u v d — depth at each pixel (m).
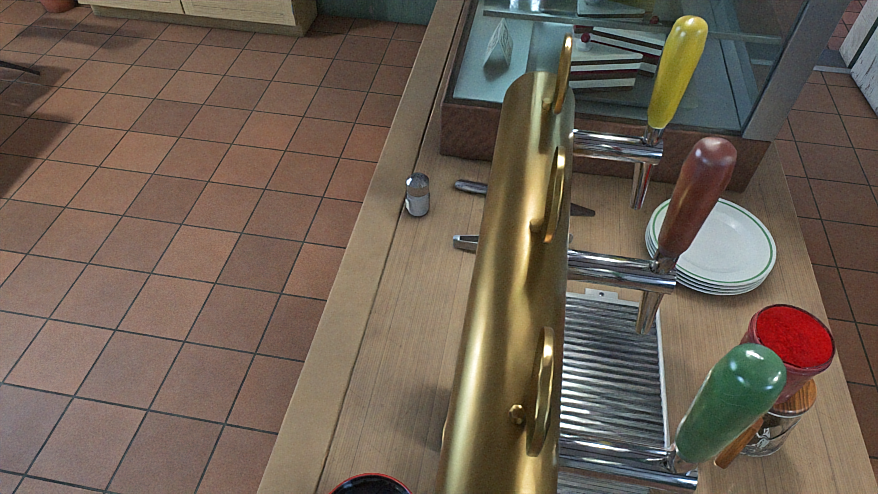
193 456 1.694
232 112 2.732
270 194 2.386
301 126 2.669
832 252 2.211
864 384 1.859
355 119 2.706
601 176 1.113
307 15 3.168
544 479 0.355
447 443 0.379
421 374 0.842
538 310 0.424
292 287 2.085
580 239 1.011
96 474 1.658
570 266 0.484
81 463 1.678
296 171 2.475
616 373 0.828
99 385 1.835
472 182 1.075
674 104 0.537
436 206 1.059
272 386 1.838
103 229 2.256
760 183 1.105
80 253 2.178
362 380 0.835
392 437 0.782
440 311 0.912
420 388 0.828
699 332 0.891
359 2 3.225
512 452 0.355
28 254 2.173
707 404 0.306
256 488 1.637
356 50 3.080
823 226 2.297
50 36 3.144
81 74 2.919
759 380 0.277
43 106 2.749
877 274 2.145
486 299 0.436
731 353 0.289
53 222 2.277
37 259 2.158
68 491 1.628
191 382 1.844
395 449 0.771
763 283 0.953
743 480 0.749
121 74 2.922
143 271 2.126
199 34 3.169
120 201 2.353
